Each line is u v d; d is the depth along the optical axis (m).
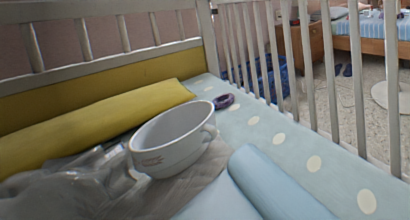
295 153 0.302
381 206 0.218
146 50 0.576
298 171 0.270
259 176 0.233
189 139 0.272
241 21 1.473
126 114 0.390
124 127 0.372
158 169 0.250
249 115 0.413
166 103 0.438
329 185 0.247
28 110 0.408
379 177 0.252
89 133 0.343
